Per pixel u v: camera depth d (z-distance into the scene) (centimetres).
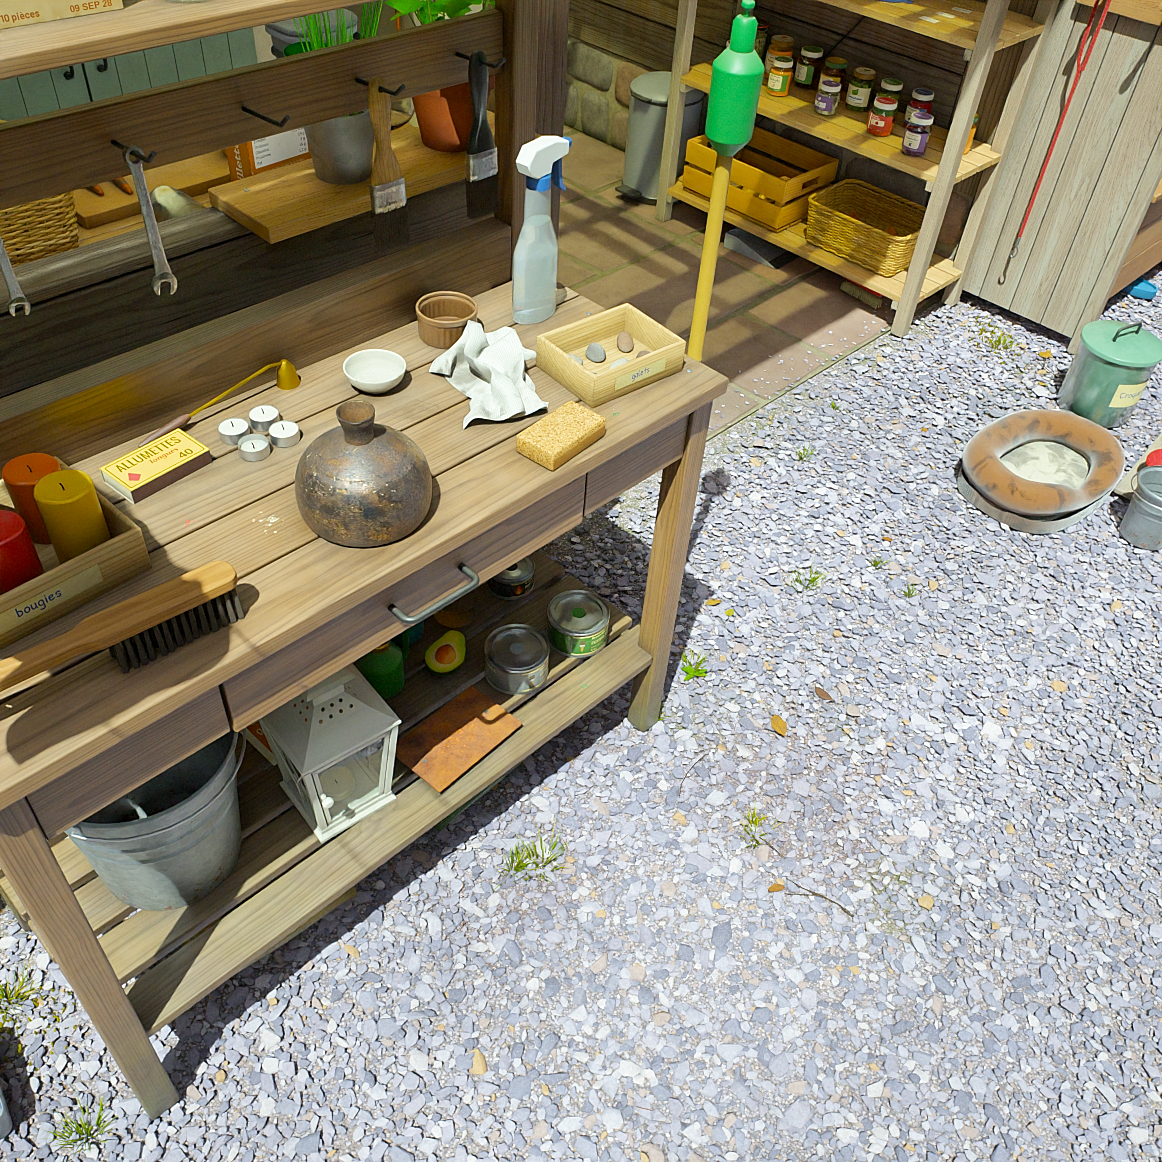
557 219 195.0
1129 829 200.0
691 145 347.7
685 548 178.6
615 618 200.5
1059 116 293.5
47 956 170.2
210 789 140.0
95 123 116.0
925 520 263.1
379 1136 155.4
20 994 164.8
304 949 173.5
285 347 147.5
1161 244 338.4
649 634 191.5
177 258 146.1
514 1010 168.7
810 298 336.6
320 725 149.9
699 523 255.6
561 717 182.9
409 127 193.9
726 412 289.2
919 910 186.6
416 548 125.7
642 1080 161.9
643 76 361.6
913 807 201.2
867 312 332.4
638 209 374.7
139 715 106.5
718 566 246.8
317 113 134.5
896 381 306.9
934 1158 156.3
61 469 123.4
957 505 265.8
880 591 241.9
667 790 200.6
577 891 184.3
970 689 223.7
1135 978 178.2
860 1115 161.3
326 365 151.9
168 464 130.7
